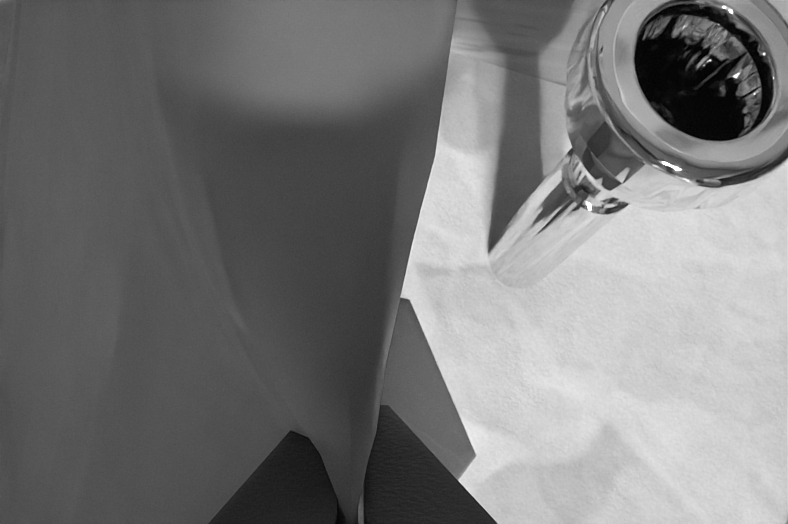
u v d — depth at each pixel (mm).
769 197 339
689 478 318
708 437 321
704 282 330
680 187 256
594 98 255
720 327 328
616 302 324
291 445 118
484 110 329
